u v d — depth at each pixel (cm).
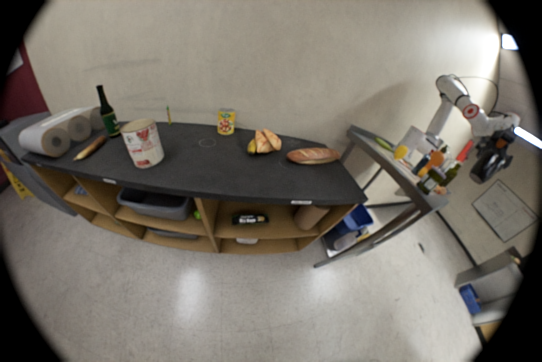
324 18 30.0
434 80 38.5
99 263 38.7
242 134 55.7
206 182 30.2
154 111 48.6
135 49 27.5
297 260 86.2
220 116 47.2
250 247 78.7
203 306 50.0
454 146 84.2
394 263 86.6
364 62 41.1
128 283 41.4
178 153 36.1
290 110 58.2
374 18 26.0
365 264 86.7
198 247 69.5
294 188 35.8
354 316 52.3
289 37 36.2
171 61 36.1
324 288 70.3
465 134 69.1
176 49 33.4
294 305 60.0
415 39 26.5
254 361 30.8
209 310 49.2
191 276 61.6
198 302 50.9
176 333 33.0
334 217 54.3
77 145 23.7
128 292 37.7
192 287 56.6
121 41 22.6
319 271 80.7
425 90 44.8
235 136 52.8
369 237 45.9
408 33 25.8
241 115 57.9
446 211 161.2
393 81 45.3
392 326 39.9
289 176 39.5
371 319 48.4
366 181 104.7
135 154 24.3
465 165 121.7
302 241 79.2
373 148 48.8
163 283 51.7
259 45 38.0
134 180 23.9
